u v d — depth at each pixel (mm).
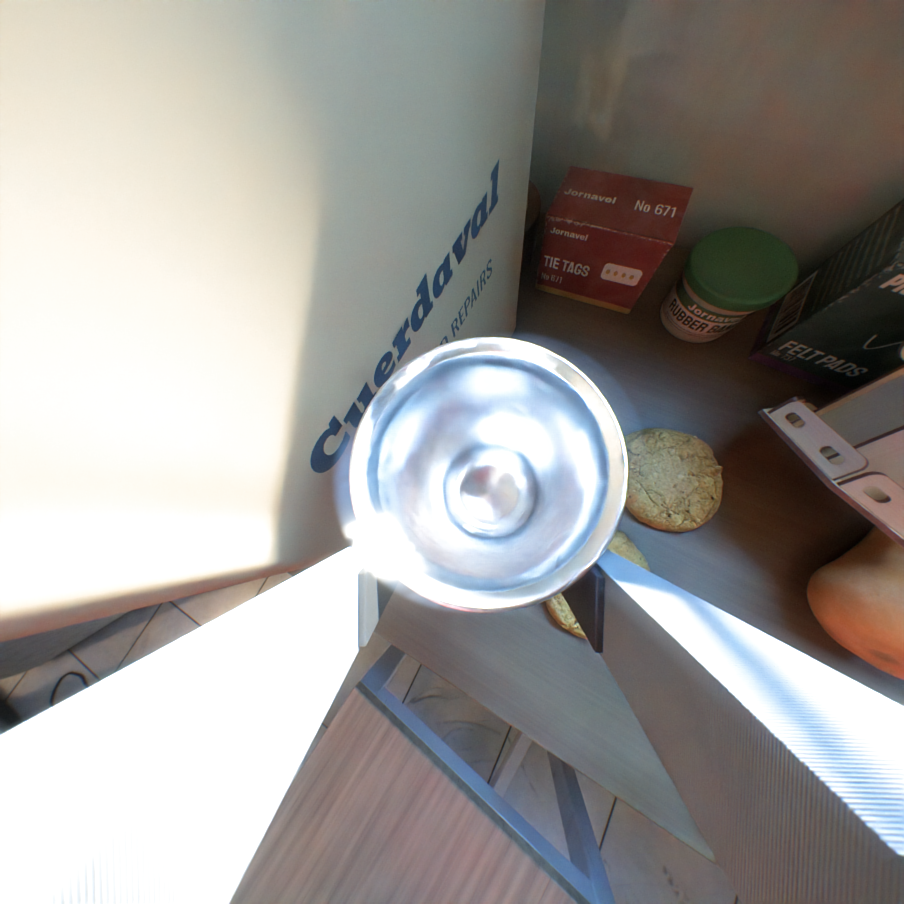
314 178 61
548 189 313
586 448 91
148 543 62
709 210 266
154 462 57
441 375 98
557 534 95
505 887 314
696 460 228
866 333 195
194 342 54
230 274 55
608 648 67
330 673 57
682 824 180
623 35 203
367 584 71
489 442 171
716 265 220
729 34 184
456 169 102
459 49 81
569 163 284
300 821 347
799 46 177
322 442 100
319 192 63
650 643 51
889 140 191
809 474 226
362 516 80
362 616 70
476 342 92
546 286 290
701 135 228
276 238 60
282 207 58
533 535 121
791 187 230
